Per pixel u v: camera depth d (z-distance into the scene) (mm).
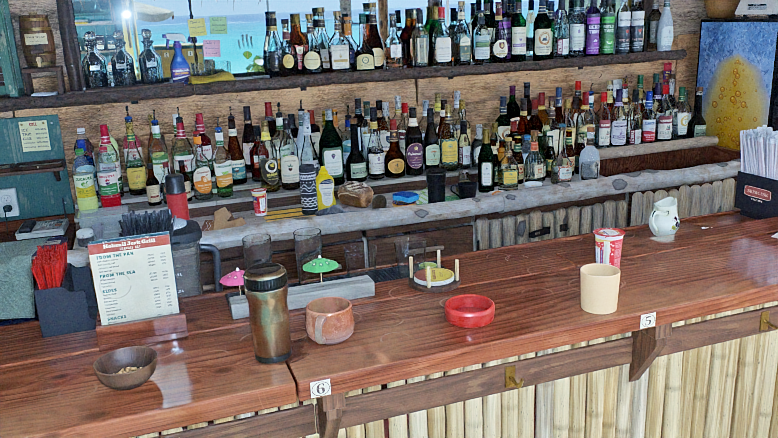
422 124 3806
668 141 3881
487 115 3917
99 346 1419
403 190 3463
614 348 1647
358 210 3168
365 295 1636
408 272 1868
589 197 3298
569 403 1681
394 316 1530
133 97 3057
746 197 2210
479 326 1458
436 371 1368
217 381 1291
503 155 3519
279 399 1273
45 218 3260
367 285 1631
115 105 3281
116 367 1321
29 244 2946
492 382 1557
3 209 3125
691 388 1775
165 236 1400
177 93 3112
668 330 1577
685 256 1808
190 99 3380
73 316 1519
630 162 3826
